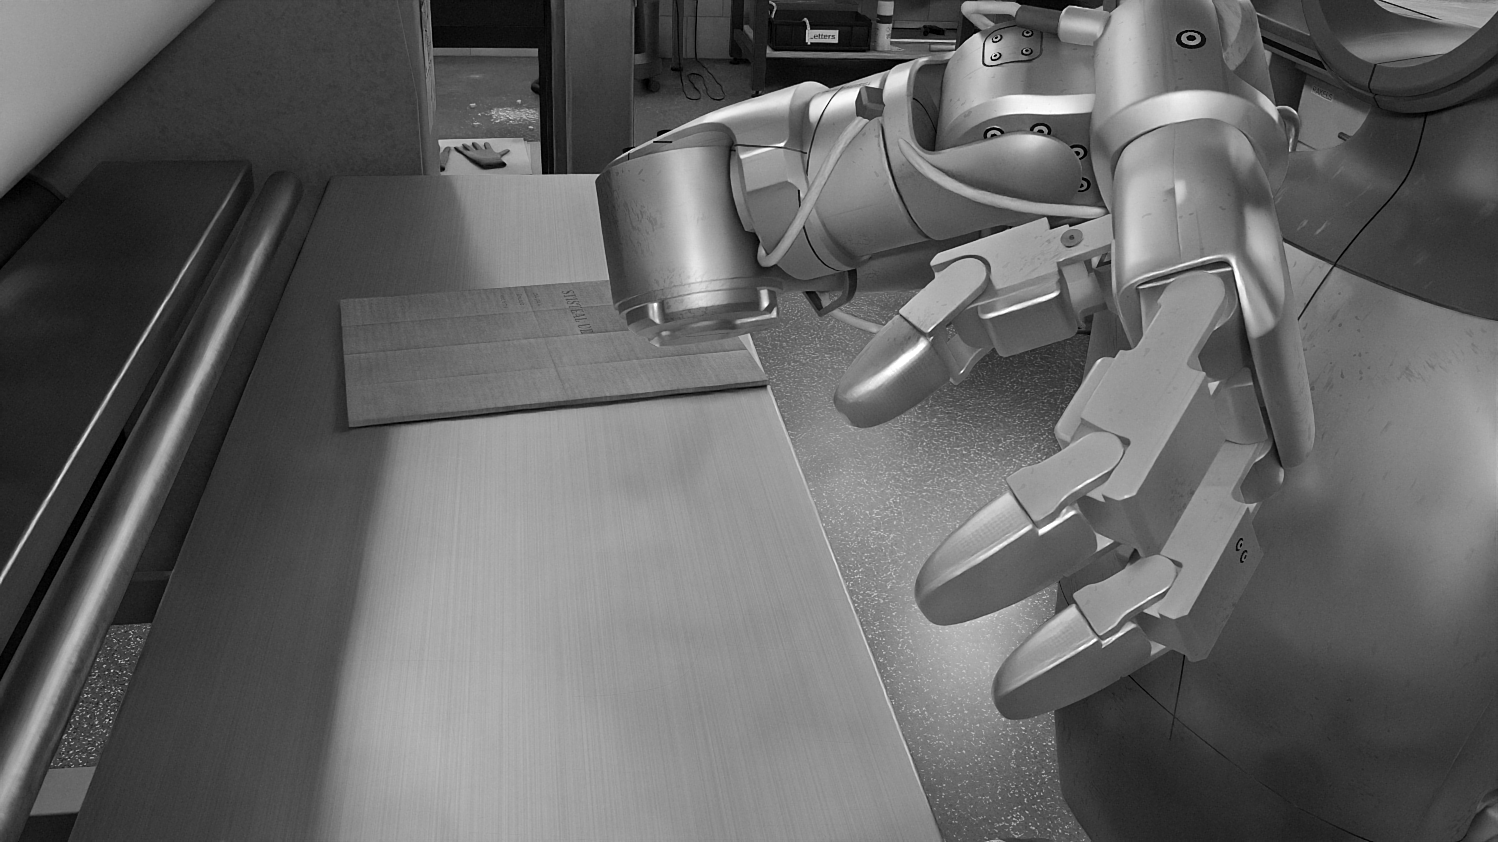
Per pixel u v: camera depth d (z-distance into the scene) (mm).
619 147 1566
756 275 459
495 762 491
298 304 861
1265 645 414
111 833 448
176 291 868
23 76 372
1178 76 346
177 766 479
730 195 457
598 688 532
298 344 807
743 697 532
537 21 2115
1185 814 476
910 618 2063
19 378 735
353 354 789
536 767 490
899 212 410
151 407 723
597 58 1509
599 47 1504
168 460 687
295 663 536
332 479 666
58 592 567
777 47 4946
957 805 1701
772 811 476
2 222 978
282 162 1123
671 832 464
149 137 1094
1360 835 414
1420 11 2209
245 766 481
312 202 1145
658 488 675
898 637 2017
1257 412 310
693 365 798
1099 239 348
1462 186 380
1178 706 463
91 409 707
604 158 1570
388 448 698
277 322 834
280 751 489
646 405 757
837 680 544
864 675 548
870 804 481
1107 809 526
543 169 3671
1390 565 372
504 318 847
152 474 667
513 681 533
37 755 490
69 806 1439
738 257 456
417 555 610
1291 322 298
